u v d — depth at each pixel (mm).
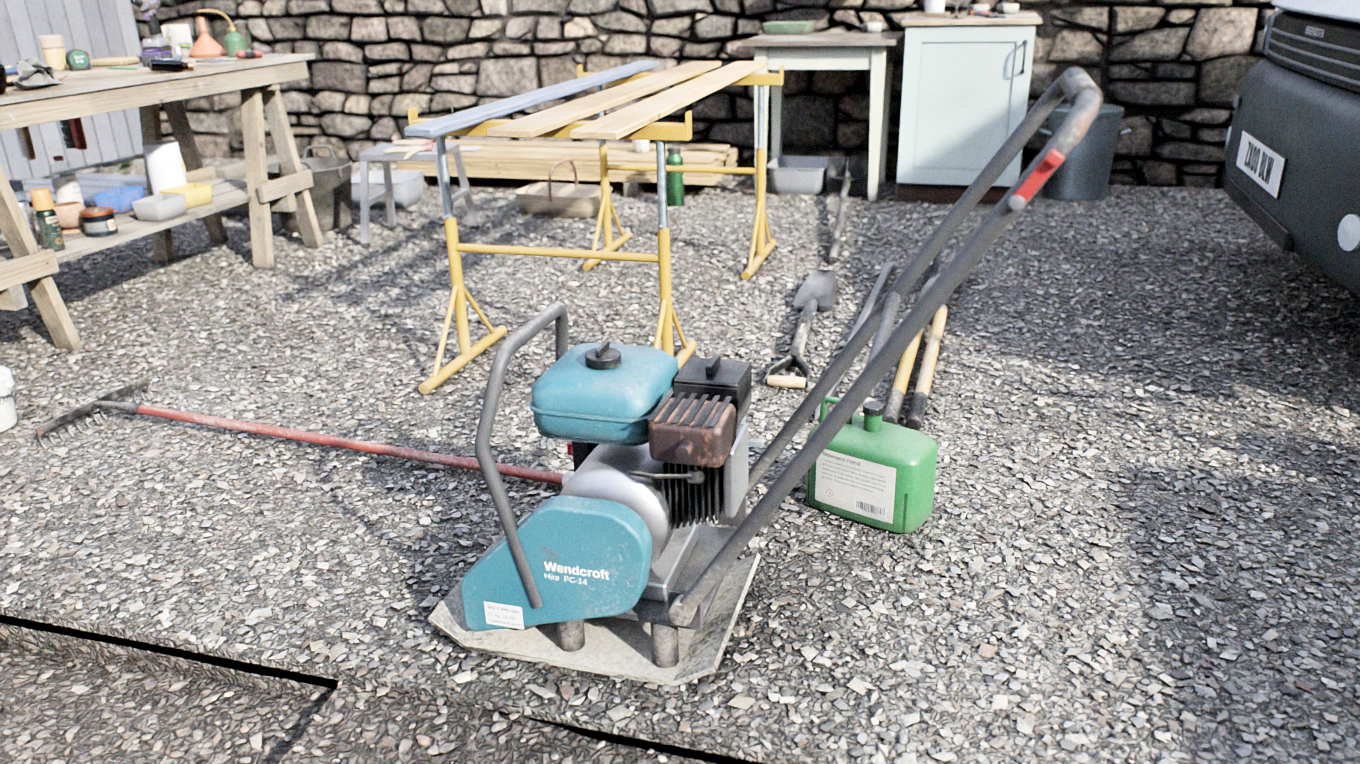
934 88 4563
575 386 1557
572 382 1561
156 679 1797
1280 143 2811
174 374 2969
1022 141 1473
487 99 5874
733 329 3200
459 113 2635
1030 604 1806
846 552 1974
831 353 2990
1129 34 4855
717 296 3534
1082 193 4733
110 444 2532
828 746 1489
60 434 2552
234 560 2010
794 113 5401
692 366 1680
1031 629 1737
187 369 3004
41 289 3060
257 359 3072
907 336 1260
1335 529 2008
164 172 3779
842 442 2041
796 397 2682
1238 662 1640
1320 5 2835
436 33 5804
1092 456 2330
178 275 3973
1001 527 2056
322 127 6353
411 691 1647
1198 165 4932
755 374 2855
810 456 1364
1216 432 2422
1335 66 2632
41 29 5712
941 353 2967
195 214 3687
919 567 1925
